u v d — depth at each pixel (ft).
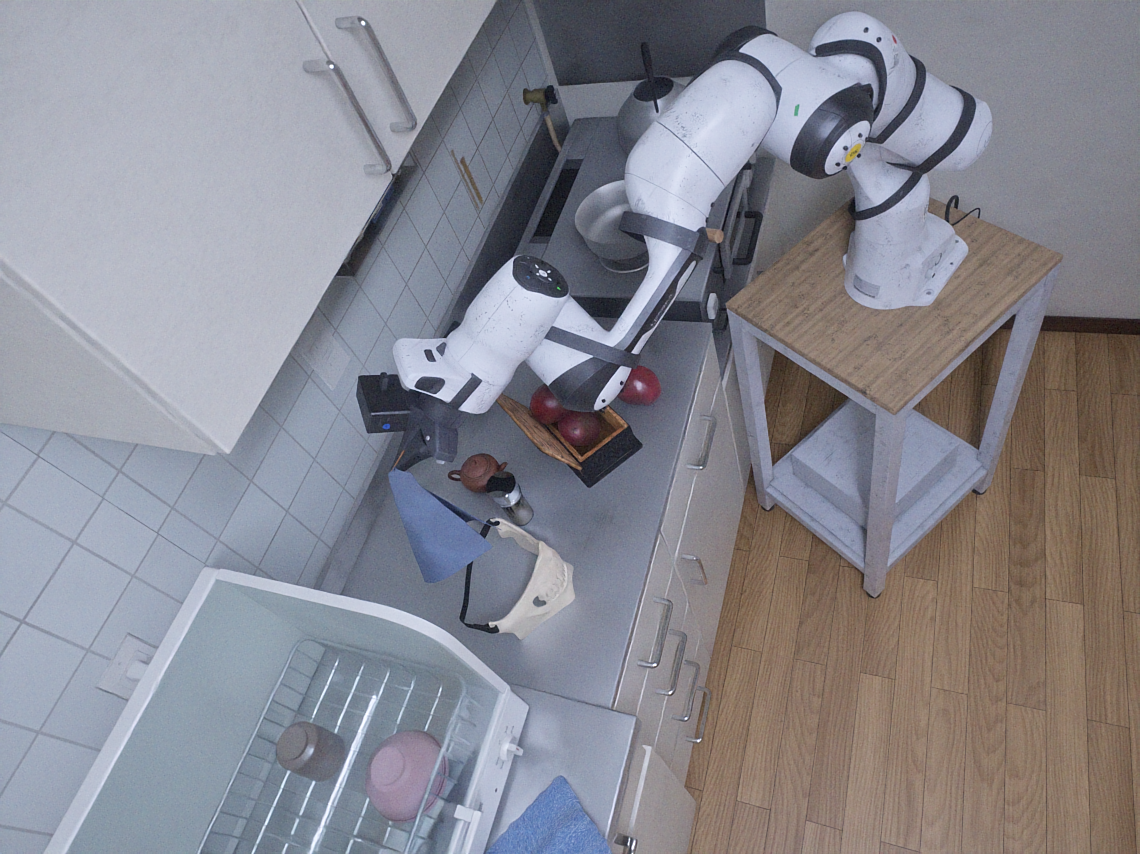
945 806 5.404
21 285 1.749
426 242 5.125
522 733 3.768
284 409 4.083
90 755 3.236
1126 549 6.007
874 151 3.795
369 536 4.756
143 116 1.937
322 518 4.445
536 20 6.135
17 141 1.674
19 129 1.675
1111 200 5.984
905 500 5.962
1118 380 6.782
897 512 6.012
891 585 6.337
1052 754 5.404
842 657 6.131
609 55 6.191
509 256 6.088
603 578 4.179
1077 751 5.374
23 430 2.868
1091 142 5.653
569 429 4.448
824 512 6.319
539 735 3.741
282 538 4.164
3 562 2.838
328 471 4.452
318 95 2.486
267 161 2.319
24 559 2.906
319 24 2.459
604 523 4.364
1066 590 5.961
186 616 3.149
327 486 4.457
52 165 1.746
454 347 2.848
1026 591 6.034
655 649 4.482
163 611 3.498
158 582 3.459
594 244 5.189
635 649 4.098
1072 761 5.350
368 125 2.549
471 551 3.577
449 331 3.040
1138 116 5.404
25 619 2.932
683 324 5.017
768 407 7.598
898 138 3.497
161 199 2.006
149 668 3.056
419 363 2.805
